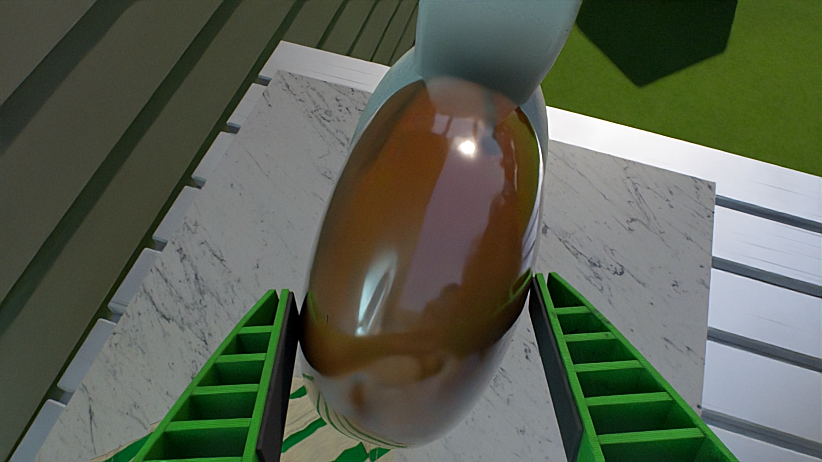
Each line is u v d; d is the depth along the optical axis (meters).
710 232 0.424
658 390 0.111
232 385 0.115
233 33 0.685
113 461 0.328
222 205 0.426
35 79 0.429
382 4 1.246
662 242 0.418
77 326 0.542
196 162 0.688
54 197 0.472
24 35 0.402
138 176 0.580
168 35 0.563
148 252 0.407
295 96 0.485
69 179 0.483
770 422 0.354
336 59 0.512
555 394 0.120
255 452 0.104
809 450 0.357
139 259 0.403
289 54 0.514
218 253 0.405
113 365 0.362
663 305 0.392
